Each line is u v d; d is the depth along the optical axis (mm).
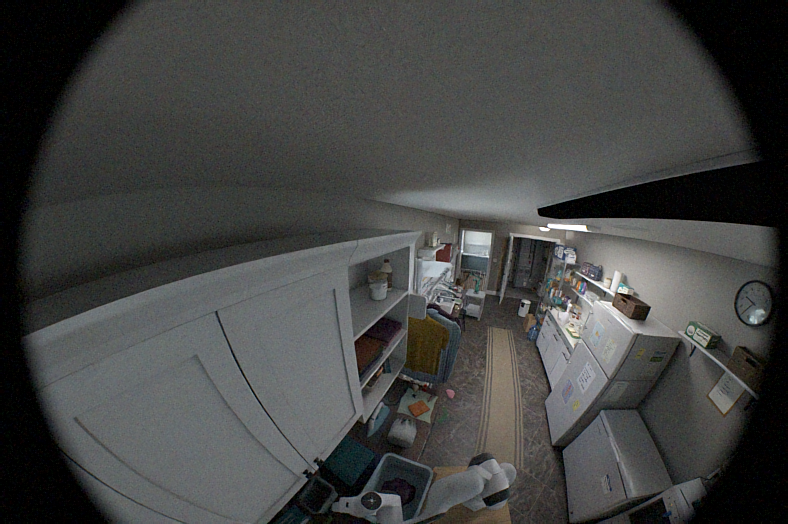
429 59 86
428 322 1152
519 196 627
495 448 1340
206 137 131
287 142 221
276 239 562
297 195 640
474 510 476
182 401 136
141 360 90
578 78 57
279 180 447
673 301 556
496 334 3544
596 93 60
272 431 288
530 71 73
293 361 371
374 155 326
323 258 392
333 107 152
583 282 2207
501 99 120
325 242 433
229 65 53
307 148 259
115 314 57
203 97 70
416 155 323
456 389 2282
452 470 759
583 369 1203
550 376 2036
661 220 258
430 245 2288
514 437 1412
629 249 1249
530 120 141
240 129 147
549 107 107
